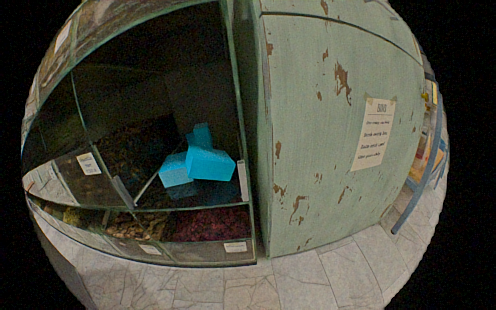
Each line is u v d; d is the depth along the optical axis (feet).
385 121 0.614
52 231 1.413
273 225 0.962
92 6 0.261
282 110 0.593
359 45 0.439
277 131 0.637
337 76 0.520
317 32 0.436
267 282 1.164
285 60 0.498
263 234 1.493
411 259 0.530
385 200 0.989
